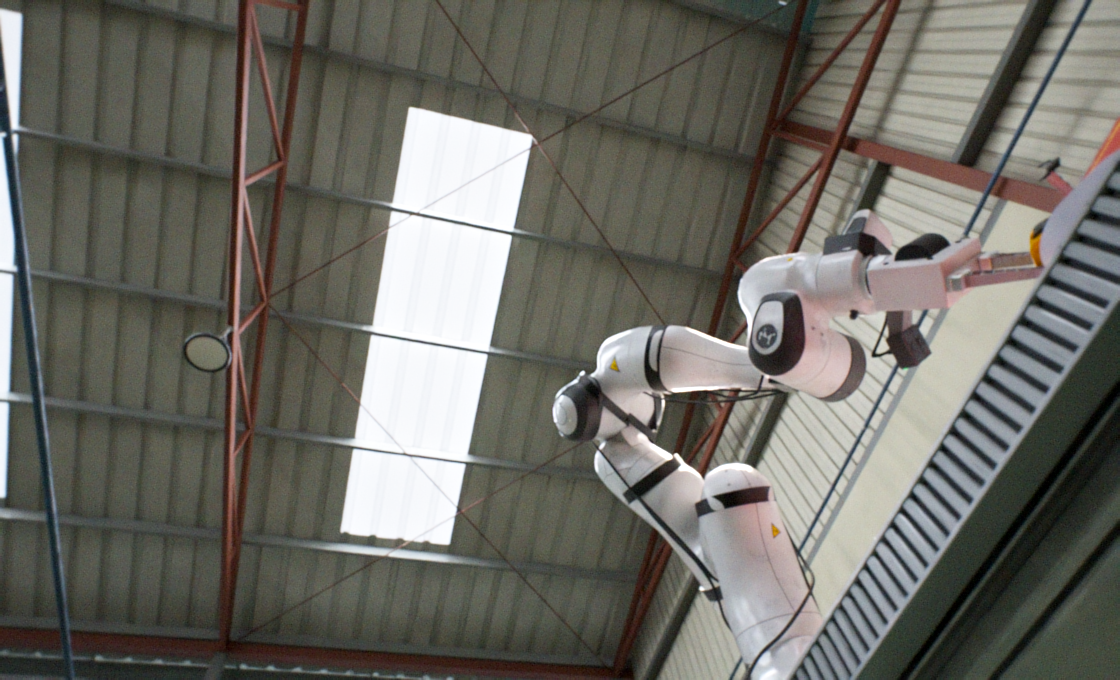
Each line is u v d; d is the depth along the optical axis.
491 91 4.713
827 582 3.513
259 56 3.691
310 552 5.520
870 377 3.625
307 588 5.627
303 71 4.560
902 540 0.373
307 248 4.874
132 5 4.209
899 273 0.643
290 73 4.392
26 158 4.440
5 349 4.704
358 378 5.195
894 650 0.373
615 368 0.992
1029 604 0.329
